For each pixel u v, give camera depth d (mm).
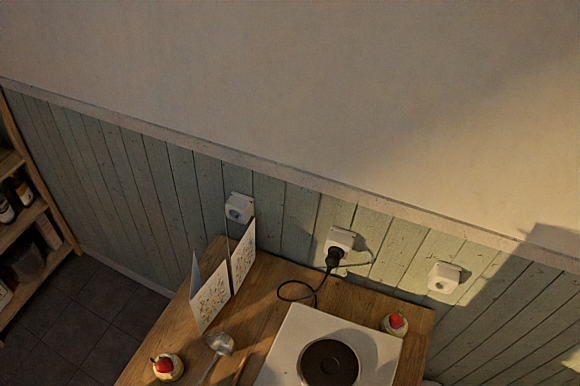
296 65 710
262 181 969
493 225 760
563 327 872
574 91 510
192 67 814
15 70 1133
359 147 778
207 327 953
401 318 935
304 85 733
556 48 484
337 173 850
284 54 704
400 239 905
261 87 777
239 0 661
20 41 1013
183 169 1077
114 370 1555
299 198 954
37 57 1028
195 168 1057
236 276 992
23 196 1591
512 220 729
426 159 728
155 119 984
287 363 821
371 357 839
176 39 779
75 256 2022
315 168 867
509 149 633
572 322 844
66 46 938
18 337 1589
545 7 455
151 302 1861
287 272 1105
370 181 826
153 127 992
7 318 1548
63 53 963
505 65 542
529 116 576
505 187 687
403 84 645
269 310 1007
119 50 867
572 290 774
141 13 766
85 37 884
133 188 1278
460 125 648
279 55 709
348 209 909
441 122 661
